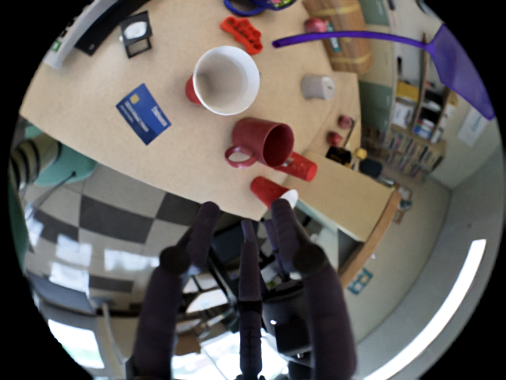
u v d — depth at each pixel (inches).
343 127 20.64
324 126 19.15
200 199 11.79
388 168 94.19
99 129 4.58
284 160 10.55
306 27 8.03
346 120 19.60
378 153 94.15
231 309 74.73
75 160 12.53
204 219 2.98
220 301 59.01
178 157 8.98
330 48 11.04
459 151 26.48
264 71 9.52
